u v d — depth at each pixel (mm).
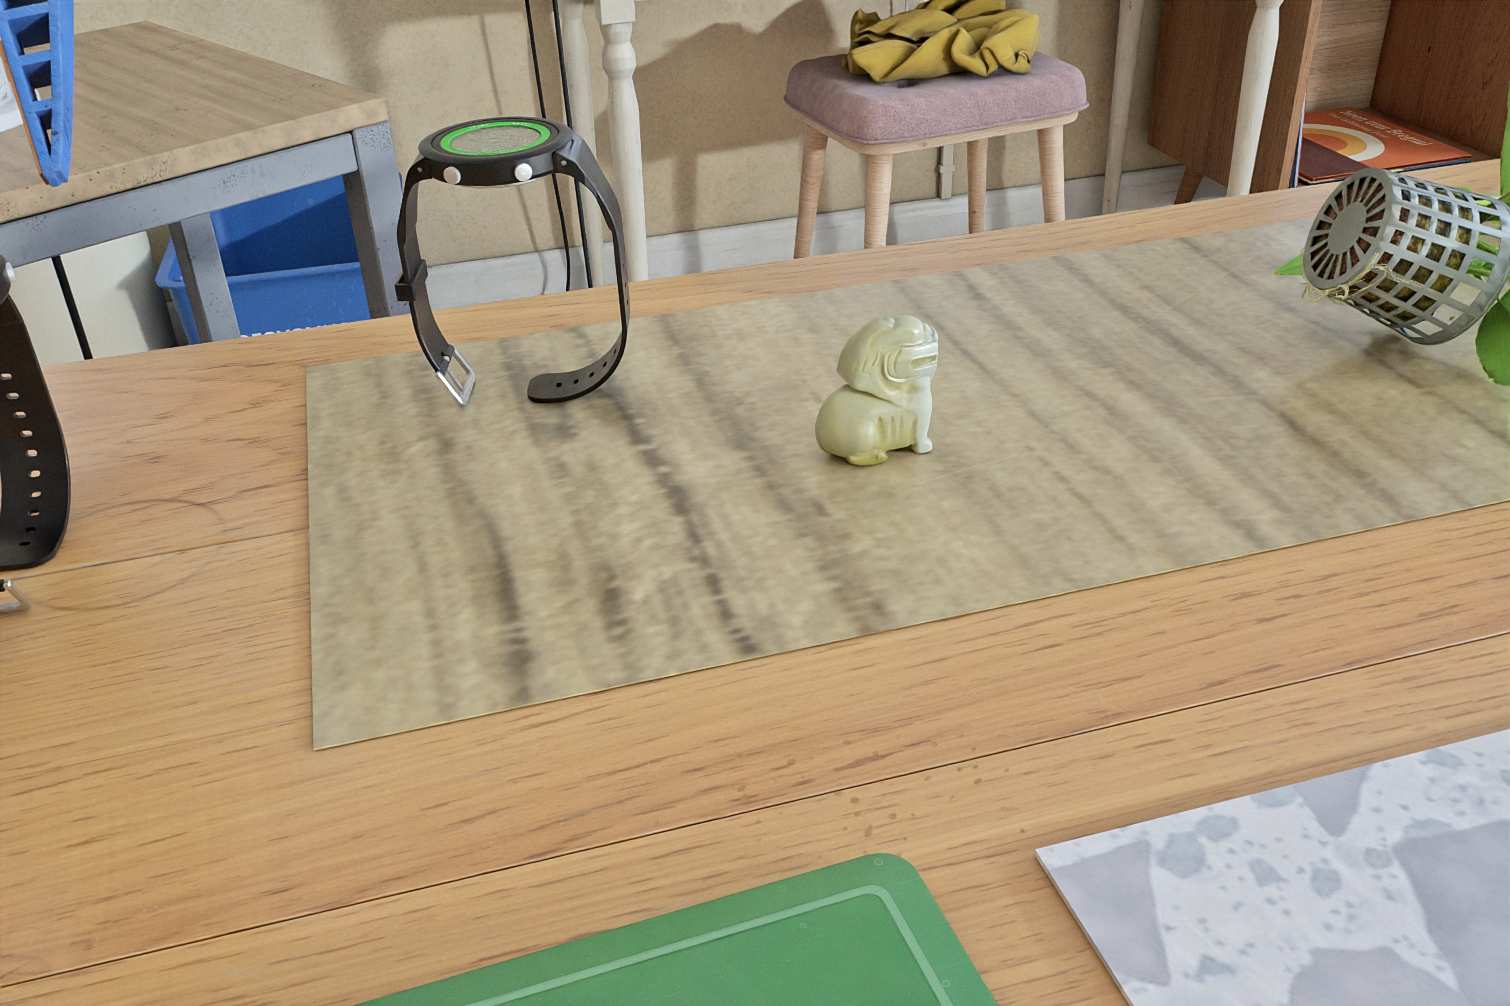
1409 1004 252
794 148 2345
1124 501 405
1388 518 392
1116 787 305
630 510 410
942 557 383
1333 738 316
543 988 257
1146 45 2435
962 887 282
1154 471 419
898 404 420
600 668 346
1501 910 270
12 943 278
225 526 412
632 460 435
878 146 1865
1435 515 394
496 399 475
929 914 269
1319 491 406
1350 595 363
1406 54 2472
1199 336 499
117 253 1815
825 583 374
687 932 267
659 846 295
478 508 414
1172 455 427
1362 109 2577
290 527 411
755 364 492
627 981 257
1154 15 2409
